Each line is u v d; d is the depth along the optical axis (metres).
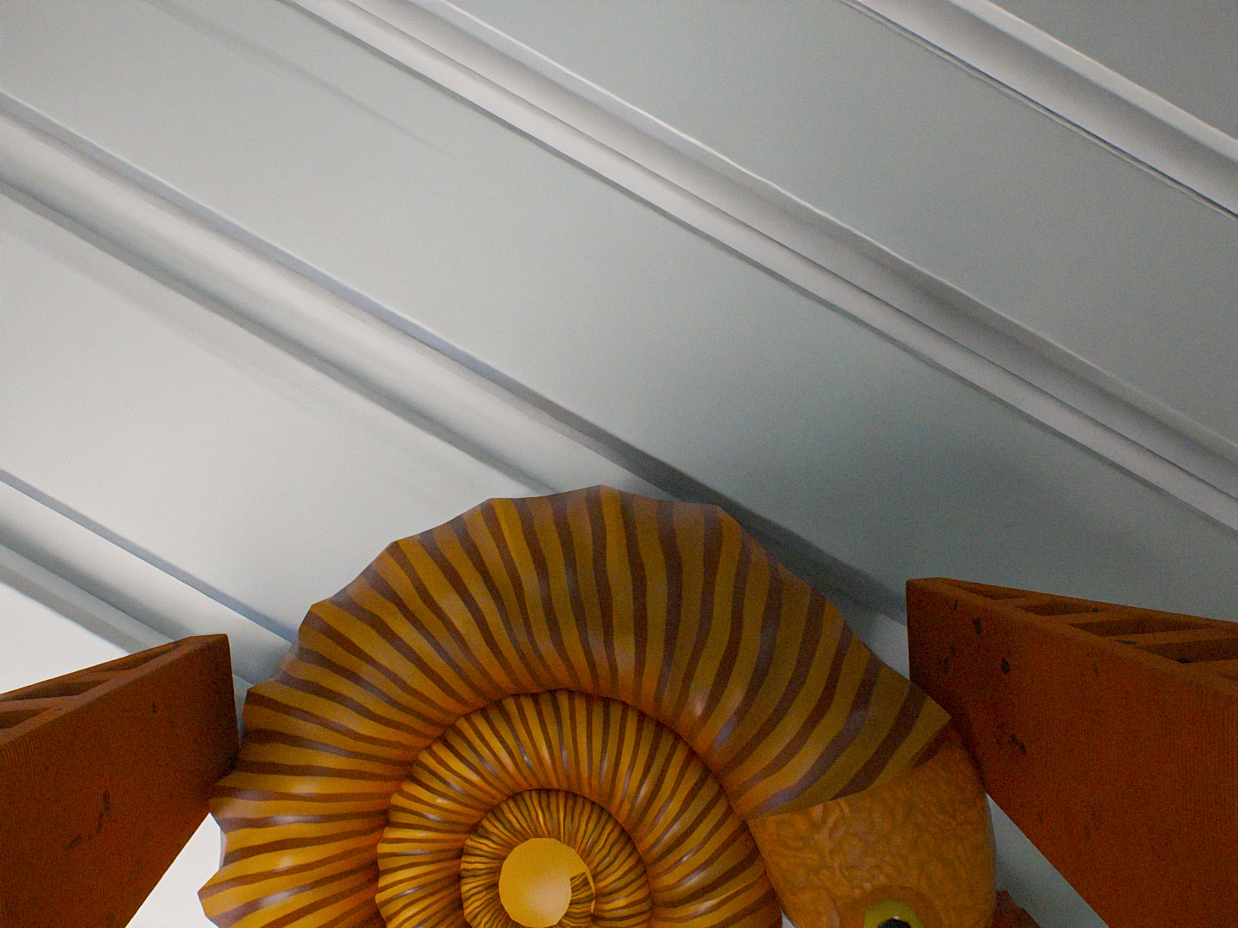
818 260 0.135
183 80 0.121
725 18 0.128
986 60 0.140
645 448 0.119
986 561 0.121
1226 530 0.124
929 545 0.120
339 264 0.119
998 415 0.124
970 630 0.092
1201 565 0.123
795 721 0.084
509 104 0.137
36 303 0.115
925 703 0.083
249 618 0.114
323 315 0.130
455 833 0.095
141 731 0.084
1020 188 0.128
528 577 0.090
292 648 0.100
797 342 0.123
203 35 0.122
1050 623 0.080
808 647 0.085
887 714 0.083
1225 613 0.122
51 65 0.120
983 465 0.122
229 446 0.115
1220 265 0.129
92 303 0.116
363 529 0.115
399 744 0.094
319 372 0.117
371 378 0.130
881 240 0.126
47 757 0.069
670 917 0.089
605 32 0.127
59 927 0.069
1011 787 0.086
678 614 0.088
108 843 0.077
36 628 0.110
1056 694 0.076
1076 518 0.122
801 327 0.123
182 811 0.091
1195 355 0.127
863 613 0.131
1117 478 0.124
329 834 0.092
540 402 0.120
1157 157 0.140
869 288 0.135
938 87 0.130
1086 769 0.073
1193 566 0.123
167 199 0.120
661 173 0.135
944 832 0.083
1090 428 0.137
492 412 0.130
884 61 0.129
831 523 0.120
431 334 0.119
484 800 0.095
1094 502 0.123
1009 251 0.127
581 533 0.092
